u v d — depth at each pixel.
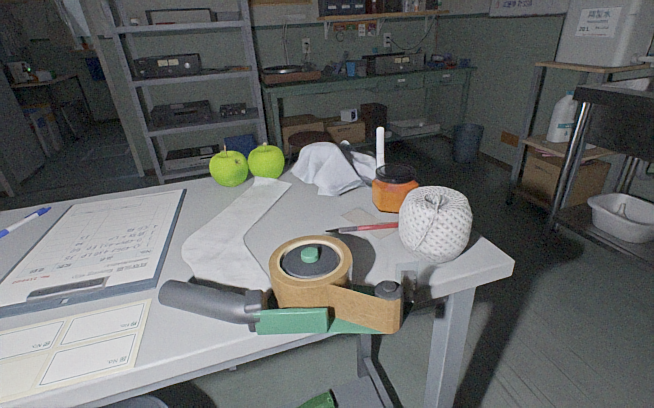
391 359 1.292
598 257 1.757
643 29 1.519
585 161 1.898
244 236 0.556
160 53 2.712
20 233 0.602
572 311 1.453
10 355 0.368
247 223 0.587
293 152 2.939
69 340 0.382
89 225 0.607
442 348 0.572
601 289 1.557
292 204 0.647
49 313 0.423
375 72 2.708
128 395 0.409
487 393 1.158
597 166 1.904
